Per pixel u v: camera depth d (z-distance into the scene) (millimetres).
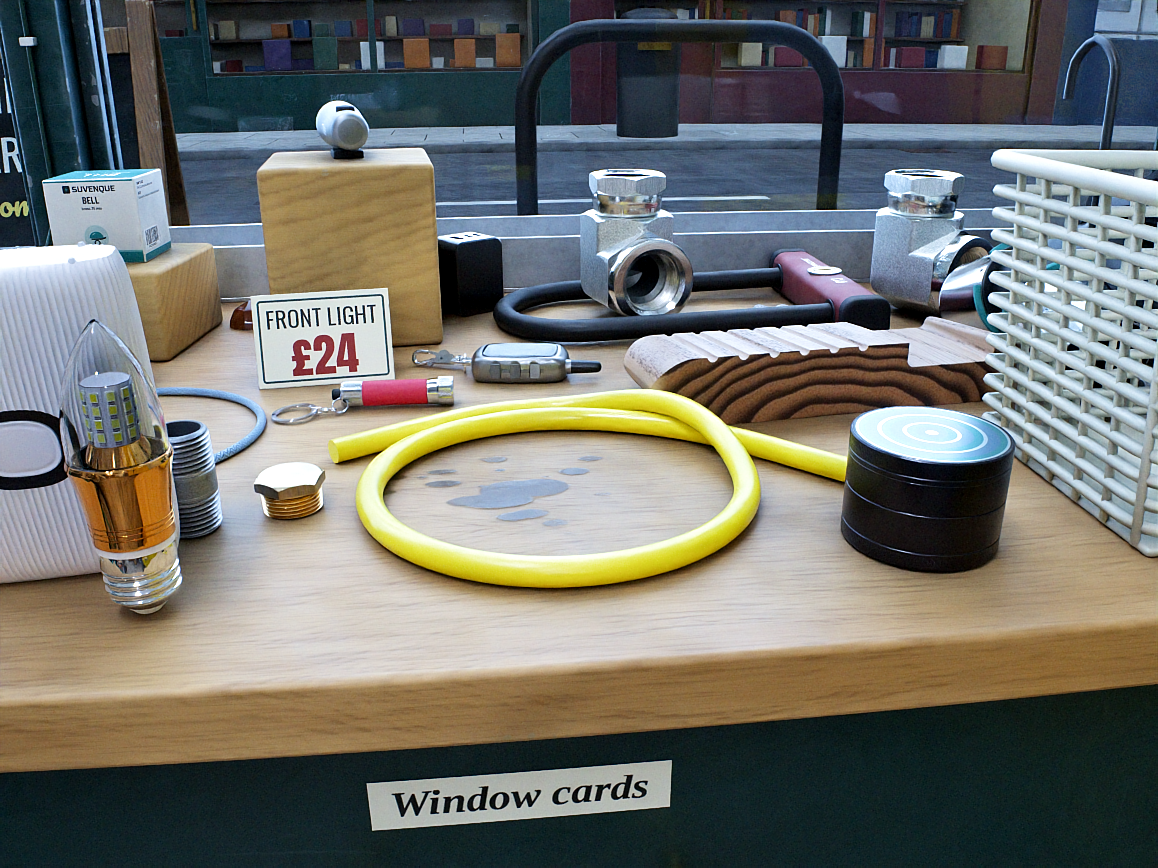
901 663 335
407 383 545
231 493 445
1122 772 389
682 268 688
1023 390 500
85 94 863
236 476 463
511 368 582
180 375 607
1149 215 474
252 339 681
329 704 315
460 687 318
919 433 385
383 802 350
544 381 587
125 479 317
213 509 407
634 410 512
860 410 540
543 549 395
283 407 544
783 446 467
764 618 347
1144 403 370
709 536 383
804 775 369
